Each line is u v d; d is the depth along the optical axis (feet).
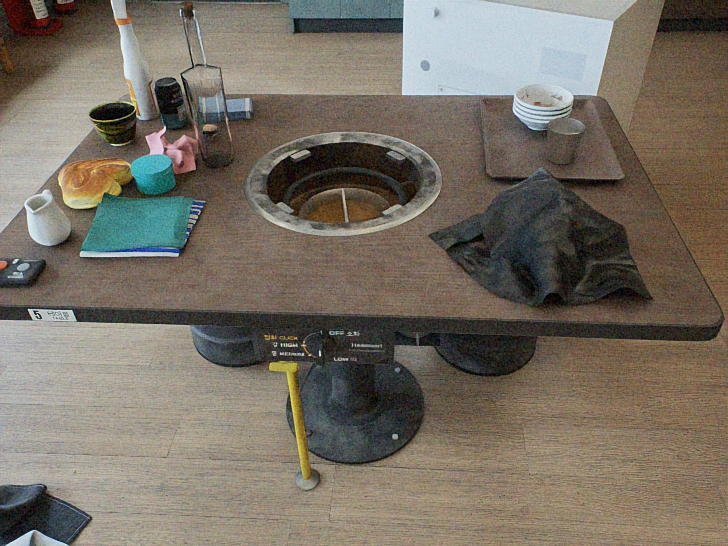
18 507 4.714
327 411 5.419
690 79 10.811
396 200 4.528
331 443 5.210
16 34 13.337
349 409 5.333
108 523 4.768
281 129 4.629
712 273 6.846
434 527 4.673
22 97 10.902
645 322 2.975
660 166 8.618
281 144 4.447
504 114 4.702
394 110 4.832
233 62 11.995
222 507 4.839
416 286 3.215
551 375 5.779
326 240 3.544
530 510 4.761
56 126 10.019
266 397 5.658
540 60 5.498
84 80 11.443
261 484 4.982
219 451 5.228
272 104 4.969
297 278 3.288
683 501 4.798
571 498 4.830
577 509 4.760
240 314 3.099
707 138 9.187
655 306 3.058
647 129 9.462
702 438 5.226
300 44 12.672
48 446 5.320
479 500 4.832
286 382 5.788
